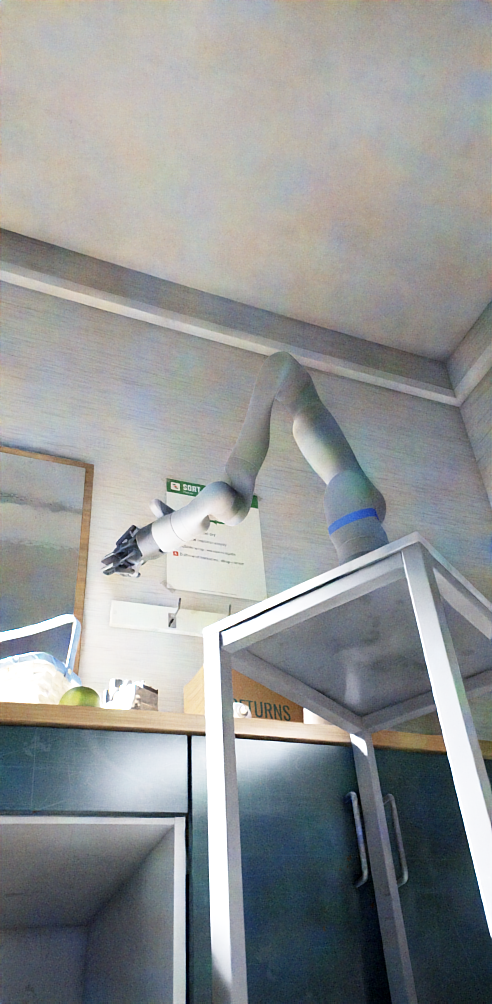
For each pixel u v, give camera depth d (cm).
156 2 244.2
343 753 150.1
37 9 242.9
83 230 295.4
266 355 311.9
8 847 129.7
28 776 125.2
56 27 246.6
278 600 117.8
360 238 310.0
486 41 262.7
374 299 332.4
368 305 334.4
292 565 251.1
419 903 139.1
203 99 265.5
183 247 304.6
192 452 263.1
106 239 299.0
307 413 164.5
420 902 139.2
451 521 296.8
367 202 299.0
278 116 272.0
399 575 110.1
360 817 143.8
